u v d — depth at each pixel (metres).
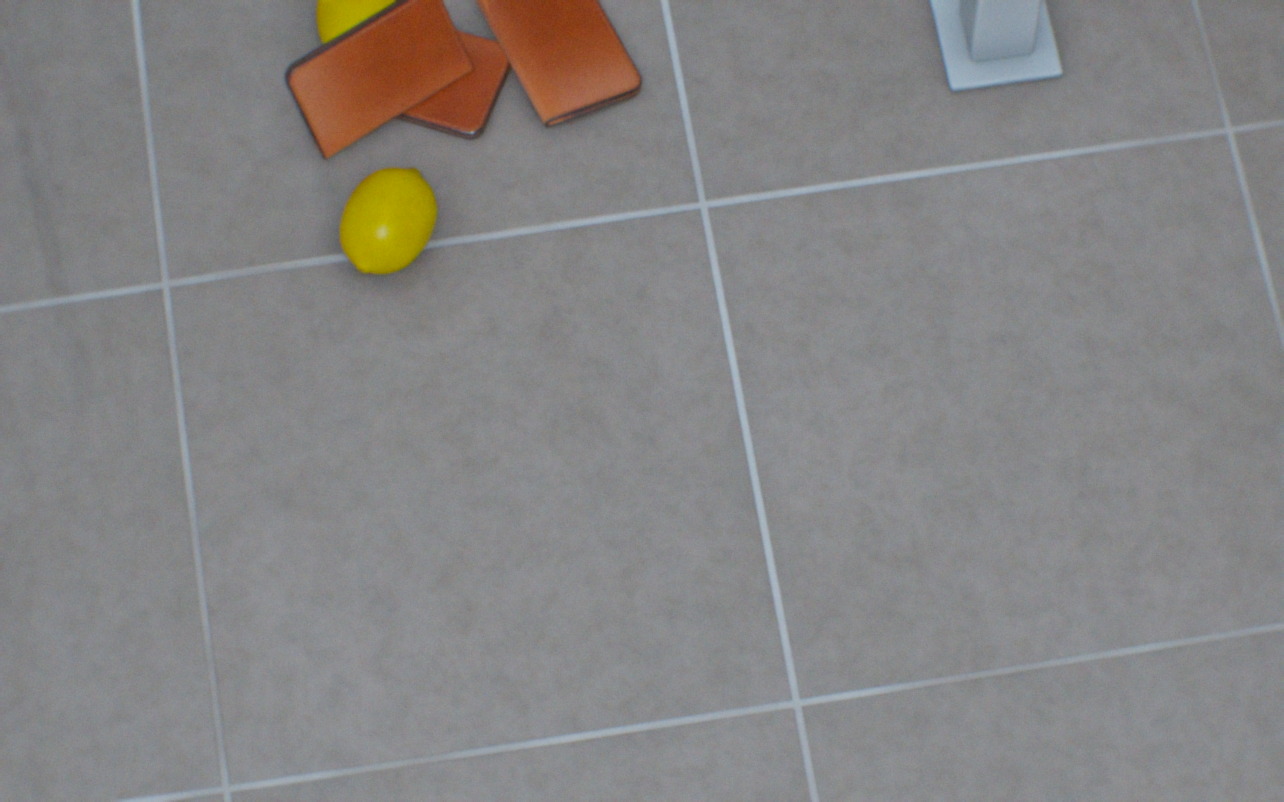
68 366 2.183
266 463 2.155
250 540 2.135
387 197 2.165
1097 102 2.247
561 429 2.161
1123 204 2.217
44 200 2.230
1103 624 2.105
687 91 2.254
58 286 2.205
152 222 2.222
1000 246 2.207
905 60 2.261
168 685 2.098
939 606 2.111
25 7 2.287
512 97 2.254
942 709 2.085
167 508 2.144
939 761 2.073
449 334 2.188
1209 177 2.224
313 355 2.184
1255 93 2.248
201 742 2.084
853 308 2.191
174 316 2.196
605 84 2.244
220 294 2.201
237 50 2.271
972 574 2.119
